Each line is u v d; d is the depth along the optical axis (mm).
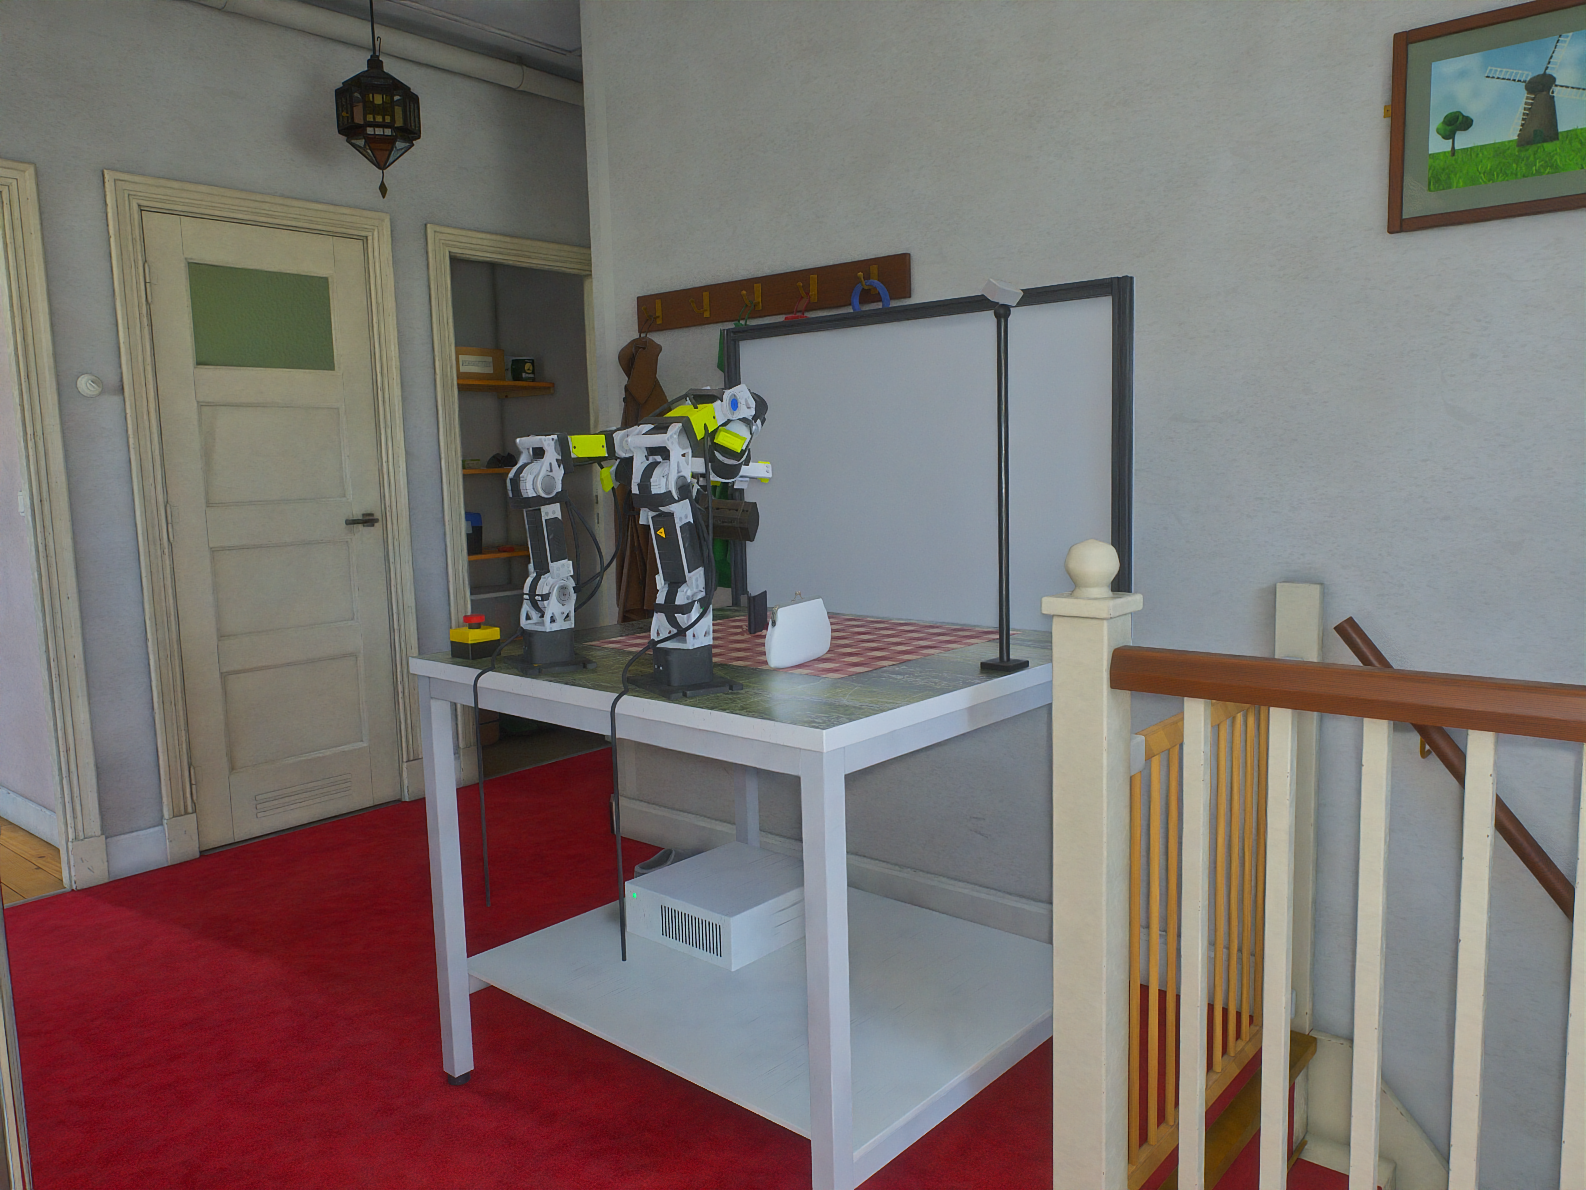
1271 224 2336
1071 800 1651
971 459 2421
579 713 1914
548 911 3212
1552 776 2123
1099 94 2538
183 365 3647
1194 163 2422
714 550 3182
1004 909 2902
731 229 3271
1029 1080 2282
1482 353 2123
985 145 2730
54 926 3200
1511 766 2164
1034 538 2342
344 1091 2310
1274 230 2334
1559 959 2147
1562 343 2043
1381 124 2190
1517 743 2154
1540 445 2081
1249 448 2411
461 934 2302
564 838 3836
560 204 4716
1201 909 1575
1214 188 2401
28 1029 2606
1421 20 2130
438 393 4317
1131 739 1748
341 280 4027
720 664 2064
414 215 4223
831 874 1591
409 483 4267
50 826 3899
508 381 5082
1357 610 2309
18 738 4080
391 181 4147
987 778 2915
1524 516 2108
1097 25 2524
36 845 3913
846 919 1622
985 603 2436
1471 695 1322
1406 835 2295
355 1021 2602
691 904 2330
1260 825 2248
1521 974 2190
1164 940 2639
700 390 1905
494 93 4451
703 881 2455
